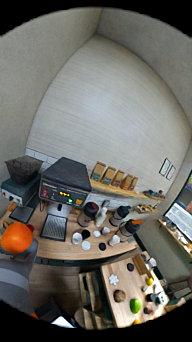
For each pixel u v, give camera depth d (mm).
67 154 712
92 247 536
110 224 912
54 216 679
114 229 842
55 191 310
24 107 354
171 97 660
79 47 287
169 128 836
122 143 781
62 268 588
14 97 231
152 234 1241
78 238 556
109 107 630
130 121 713
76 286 386
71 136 664
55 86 460
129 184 796
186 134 968
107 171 699
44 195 306
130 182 797
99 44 288
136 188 1057
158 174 1081
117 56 387
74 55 337
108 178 708
